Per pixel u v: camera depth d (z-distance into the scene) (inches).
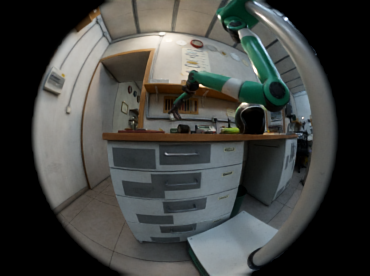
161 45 37.71
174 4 14.30
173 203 13.90
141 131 14.76
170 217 13.69
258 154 36.62
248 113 25.99
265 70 6.89
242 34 7.21
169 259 7.92
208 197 15.10
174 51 39.07
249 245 5.21
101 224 12.24
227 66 44.91
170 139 13.47
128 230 15.81
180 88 33.98
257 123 23.72
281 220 9.85
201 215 14.84
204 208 14.95
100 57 29.24
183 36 40.25
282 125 59.61
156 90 33.18
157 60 37.43
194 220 14.55
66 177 13.59
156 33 36.95
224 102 43.31
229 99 41.98
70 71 11.27
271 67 6.15
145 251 9.28
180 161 14.27
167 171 14.08
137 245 10.73
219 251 6.41
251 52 7.80
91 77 29.31
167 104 38.02
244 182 43.45
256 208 24.42
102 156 47.78
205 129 32.34
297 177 28.57
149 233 12.56
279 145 24.82
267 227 7.41
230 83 10.68
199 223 14.76
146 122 36.63
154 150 13.59
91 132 37.27
